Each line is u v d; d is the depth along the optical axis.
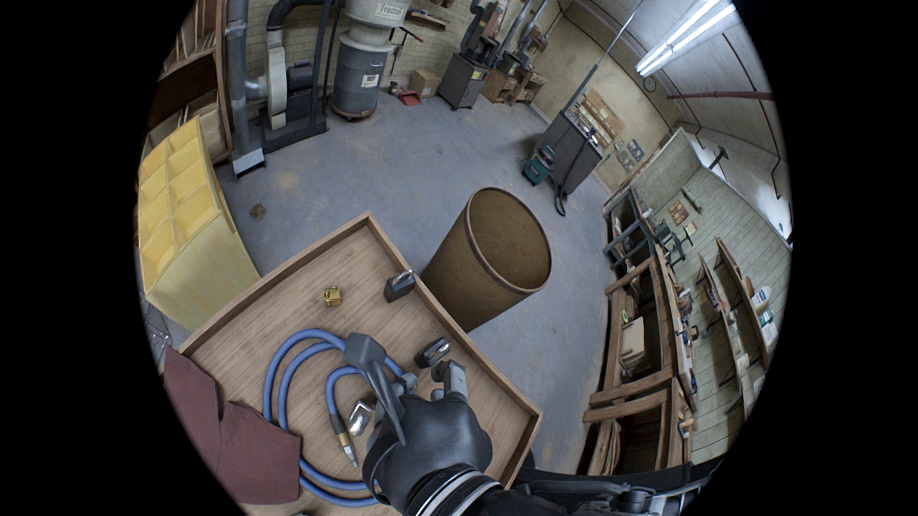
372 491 0.069
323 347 0.266
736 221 1.037
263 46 0.830
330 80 1.641
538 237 1.009
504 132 3.229
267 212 0.940
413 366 0.335
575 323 1.743
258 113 1.152
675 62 1.926
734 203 1.135
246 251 0.751
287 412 0.184
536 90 5.042
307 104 1.255
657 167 2.841
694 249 1.700
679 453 0.361
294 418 0.186
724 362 0.581
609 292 2.246
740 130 1.004
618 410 0.974
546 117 5.393
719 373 0.579
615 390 1.164
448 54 2.691
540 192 2.716
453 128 2.479
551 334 1.539
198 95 0.502
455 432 0.105
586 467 0.940
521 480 0.567
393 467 0.078
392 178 1.593
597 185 4.886
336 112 1.666
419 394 0.312
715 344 0.783
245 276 0.607
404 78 2.433
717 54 0.739
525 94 4.685
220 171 0.800
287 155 1.190
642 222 2.331
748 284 0.552
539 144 2.801
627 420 1.102
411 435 0.095
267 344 0.219
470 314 0.903
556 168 2.787
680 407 0.570
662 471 0.177
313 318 0.289
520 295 0.748
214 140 0.654
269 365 0.200
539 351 1.399
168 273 0.176
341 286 0.345
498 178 2.349
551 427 1.080
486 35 2.191
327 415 0.219
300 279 0.307
